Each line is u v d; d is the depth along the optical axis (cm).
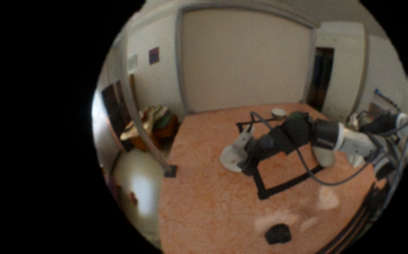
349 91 135.5
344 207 15.7
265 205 23.4
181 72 50.0
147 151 118.4
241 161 29.3
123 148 85.3
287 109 81.1
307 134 15.3
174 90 160.3
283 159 39.4
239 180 31.1
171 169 28.5
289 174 33.1
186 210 18.1
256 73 70.2
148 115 117.0
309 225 15.1
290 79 80.6
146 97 135.6
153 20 49.2
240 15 42.3
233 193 26.7
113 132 58.9
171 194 21.0
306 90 87.3
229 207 22.3
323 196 22.9
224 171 33.7
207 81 62.8
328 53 190.0
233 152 29.9
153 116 116.6
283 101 91.1
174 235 8.3
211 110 75.0
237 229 16.3
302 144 16.3
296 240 11.6
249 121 63.5
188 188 25.2
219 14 38.1
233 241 12.6
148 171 87.2
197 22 36.9
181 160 34.7
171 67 134.4
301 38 60.8
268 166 36.6
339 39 110.1
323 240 8.2
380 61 53.5
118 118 73.3
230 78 66.9
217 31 45.6
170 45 109.3
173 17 74.4
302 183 29.2
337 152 40.0
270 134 17.3
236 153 29.9
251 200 24.9
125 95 10.1
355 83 116.8
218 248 9.6
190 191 24.4
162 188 21.4
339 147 13.2
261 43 58.2
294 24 52.4
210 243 10.5
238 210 21.8
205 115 68.2
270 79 75.9
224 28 45.7
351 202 15.9
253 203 24.1
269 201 24.6
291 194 26.1
